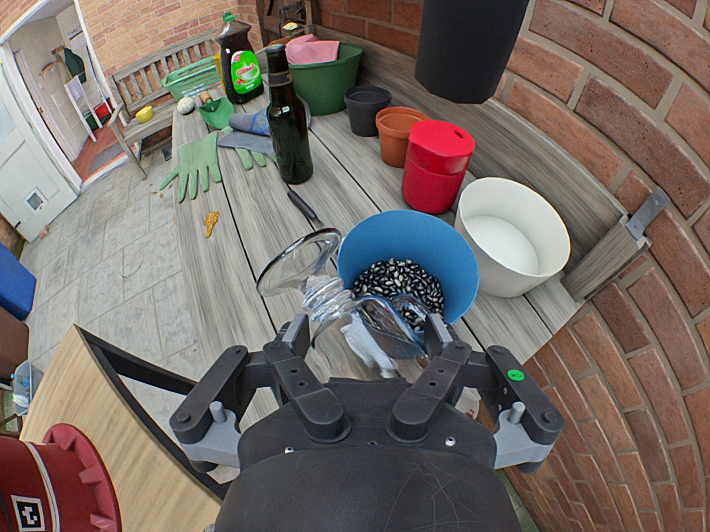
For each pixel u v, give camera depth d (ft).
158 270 4.498
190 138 1.848
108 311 4.050
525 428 0.254
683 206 0.528
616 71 0.546
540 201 1.141
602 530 1.137
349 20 1.851
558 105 0.905
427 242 1.033
